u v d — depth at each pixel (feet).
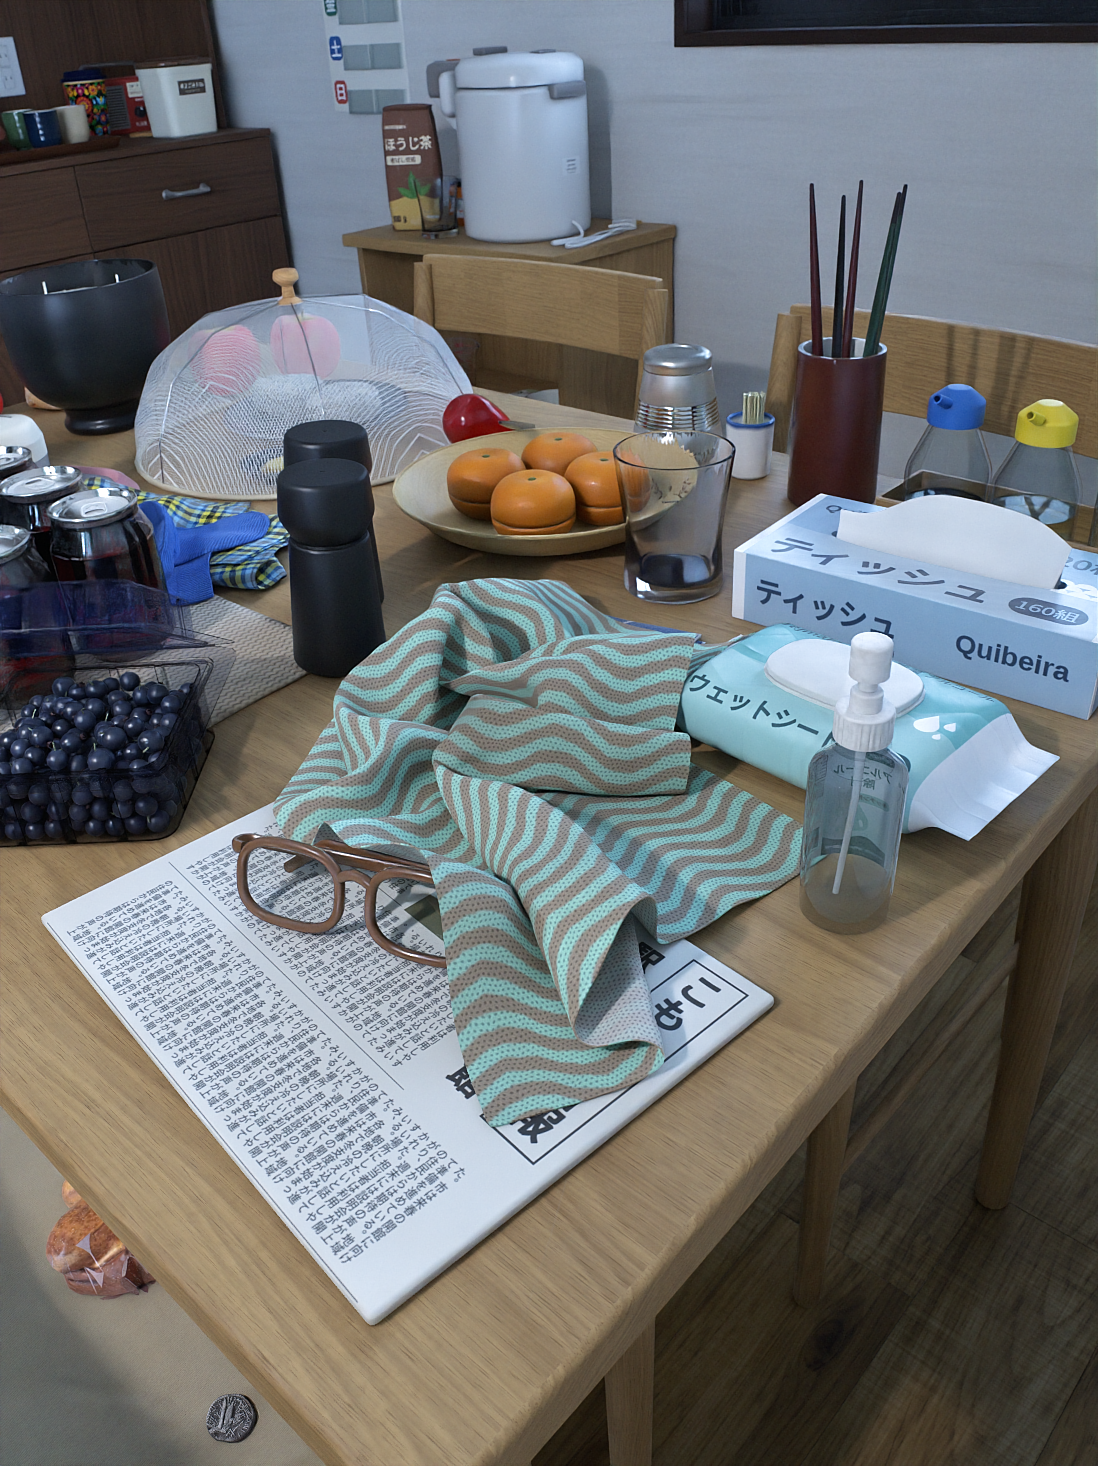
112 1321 2.095
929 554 2.327
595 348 4.603
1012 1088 3.465
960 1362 3.369
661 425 3.223
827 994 1.556
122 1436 1.920
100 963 1.653
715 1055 1.478
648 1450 2.597
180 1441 1.910
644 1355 2.349
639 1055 1.449
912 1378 3.339
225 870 1.820
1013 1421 3.213
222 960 1.647
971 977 4.692
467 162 6.432
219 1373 2.005
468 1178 1.318
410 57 7.633
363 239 7.037
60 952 1.706
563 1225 1.282
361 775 1.855
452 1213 1.280
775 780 1.980
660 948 1.621
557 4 6.714
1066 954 3.151
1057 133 5.246
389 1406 1.121
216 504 3.200
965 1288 3.566
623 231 6.639
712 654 2.102
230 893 1.772
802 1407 3.289
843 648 2.007
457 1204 1.290
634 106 6.674
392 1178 1.323
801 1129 1.429
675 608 2.547
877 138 5.817
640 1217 1.286
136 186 8.054
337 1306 1.213
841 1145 3.123
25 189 7.507
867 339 2.749
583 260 6.310
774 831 1.855
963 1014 3.762
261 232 8.905
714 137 6.422
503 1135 1.367
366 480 2.209
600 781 1.917
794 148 6.137
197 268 8.611
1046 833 1.879
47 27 8.547
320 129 8.506
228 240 8.721
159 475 3.488
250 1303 1.220
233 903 1.752
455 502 2.981
